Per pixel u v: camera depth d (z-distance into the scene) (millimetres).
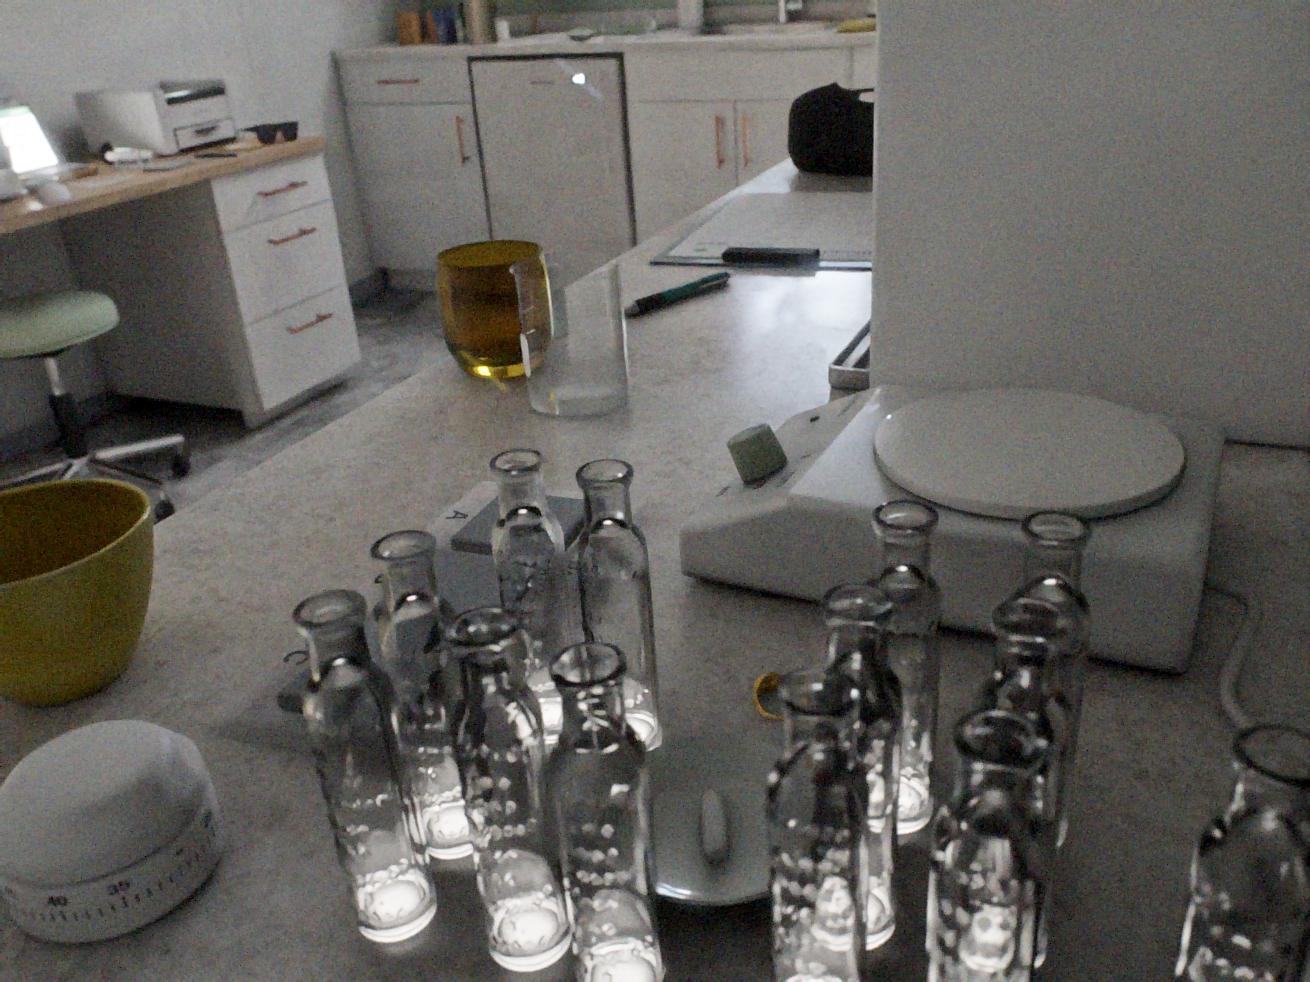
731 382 772
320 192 3258
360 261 4367
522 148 3931
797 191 1335
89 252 3175
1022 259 637
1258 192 576
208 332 3120
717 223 1192
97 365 3345
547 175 3936
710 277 979
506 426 725
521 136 3913
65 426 2687
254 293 3072
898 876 360
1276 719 418
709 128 3644
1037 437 504
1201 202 588
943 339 675
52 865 340
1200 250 598
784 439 584
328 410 3319
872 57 3350
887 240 664
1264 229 582
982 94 609
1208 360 620
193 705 468
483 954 342
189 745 384
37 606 432
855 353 769
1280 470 602
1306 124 555
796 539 489
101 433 3263
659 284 1006
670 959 336
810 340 842
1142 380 639
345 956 345
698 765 402
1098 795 388
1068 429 510
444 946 346
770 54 3467
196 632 520
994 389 559
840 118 1373
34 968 348
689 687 459
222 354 3134
